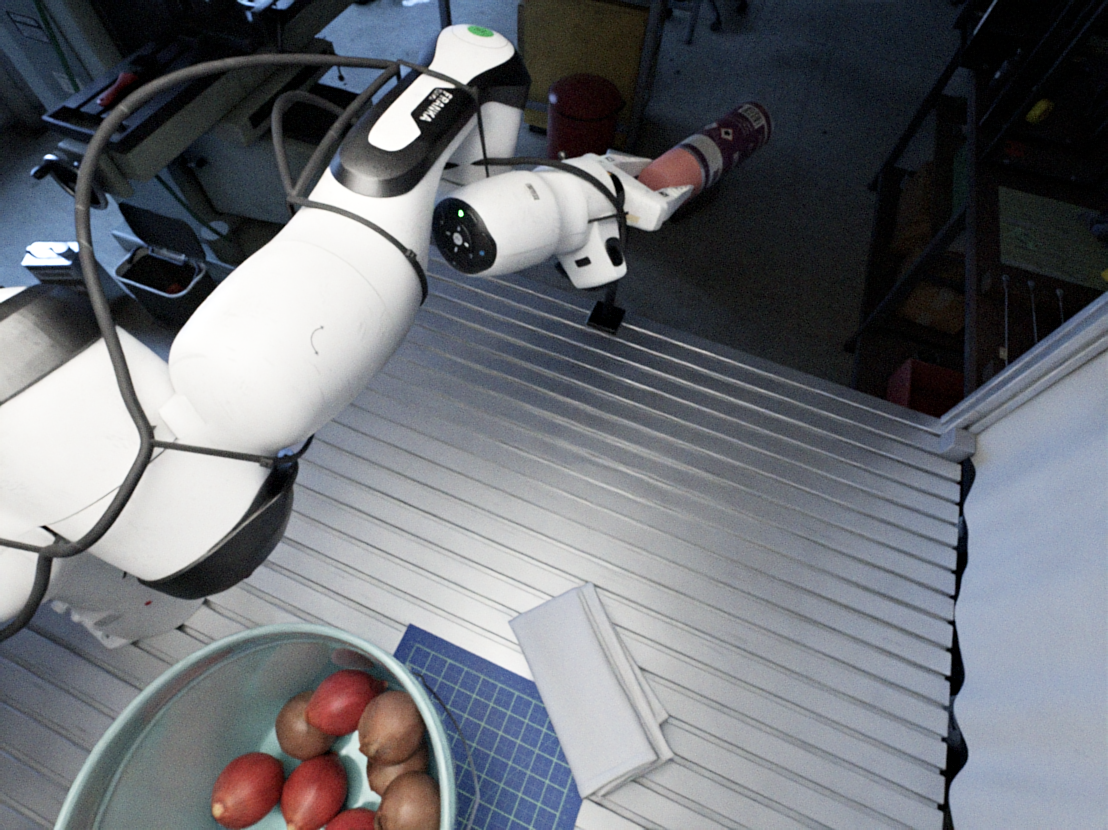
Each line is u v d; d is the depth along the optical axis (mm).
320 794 617
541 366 1010
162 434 318
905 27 3462
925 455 945
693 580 829
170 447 309
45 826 669
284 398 313
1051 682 634
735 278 2370
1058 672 635
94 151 325
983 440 916
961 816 680
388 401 964
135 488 296
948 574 845
